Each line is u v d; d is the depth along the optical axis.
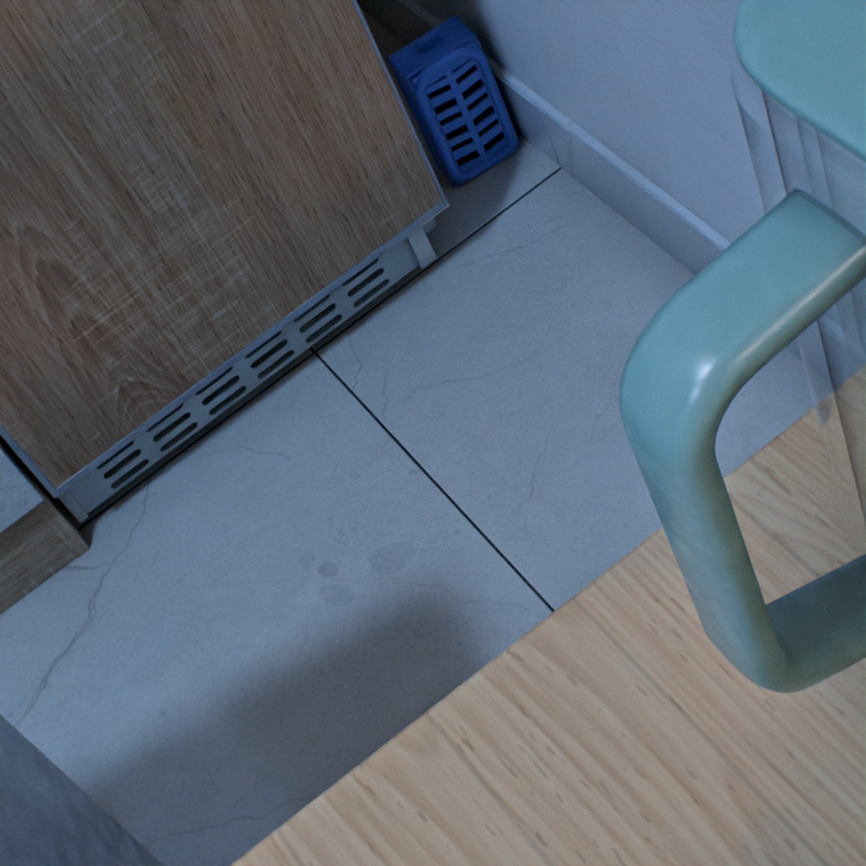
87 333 1.653
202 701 1.678
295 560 1.740
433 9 1.996
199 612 1.742
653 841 0.537
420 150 1.744
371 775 0.582
